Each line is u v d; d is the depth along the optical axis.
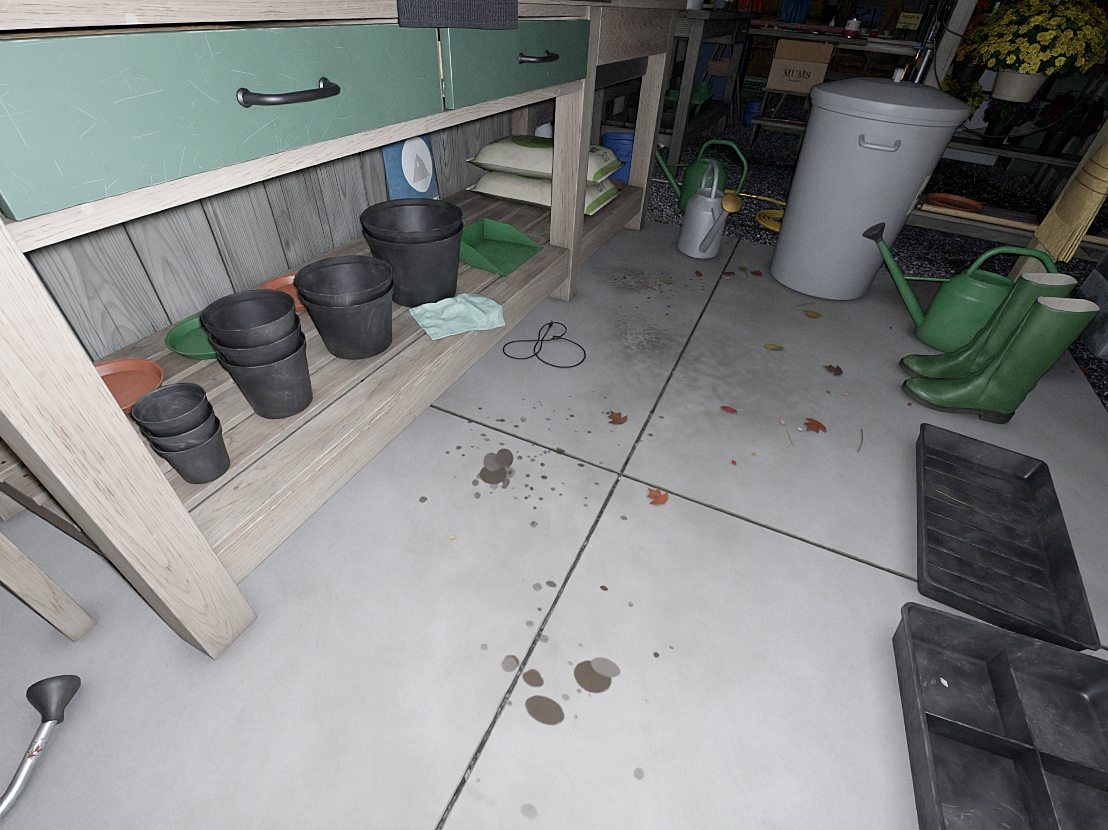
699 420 1.378
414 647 0.867
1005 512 1.178
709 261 2.222
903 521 1.142
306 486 0.917
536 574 0.989
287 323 0.904
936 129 1.574
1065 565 1.020
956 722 0.765
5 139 0.418
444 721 0.782
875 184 1.692
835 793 0.734
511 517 1.092
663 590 0.978
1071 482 1.270
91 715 0.755
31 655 0.814
